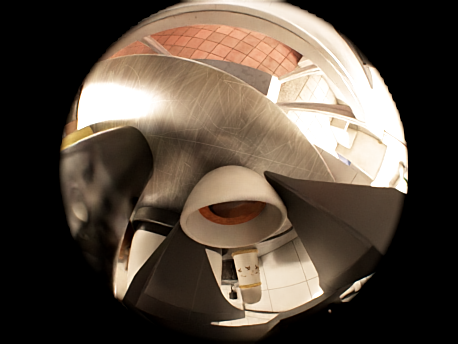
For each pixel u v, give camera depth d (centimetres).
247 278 14.3
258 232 6.9
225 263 24.7
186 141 6.9
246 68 45.6
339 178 17.8
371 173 43.9
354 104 8.0
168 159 7.4
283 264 20.2
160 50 19.5
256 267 16.9
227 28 30.2
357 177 12.4
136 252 5.3
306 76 61.2
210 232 6.9
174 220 9.5
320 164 9.3
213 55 51.1
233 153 7.8
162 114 5.6
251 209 7.3
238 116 6.4
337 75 5.4
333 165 20.7
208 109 6.0
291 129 7.1
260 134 7.2
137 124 5.4
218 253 11.6
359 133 66.1
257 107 6.2
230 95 5.6
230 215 7.4
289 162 8.7
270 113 6.4
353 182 13.3
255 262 18.1
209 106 5.9
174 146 7.0
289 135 7.4
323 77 56.6
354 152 76.2
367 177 63.5
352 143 77.9
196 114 6.1
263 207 7.2
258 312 9.4
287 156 8.4
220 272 9.6
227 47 46.8
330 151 114.2
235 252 20.8
